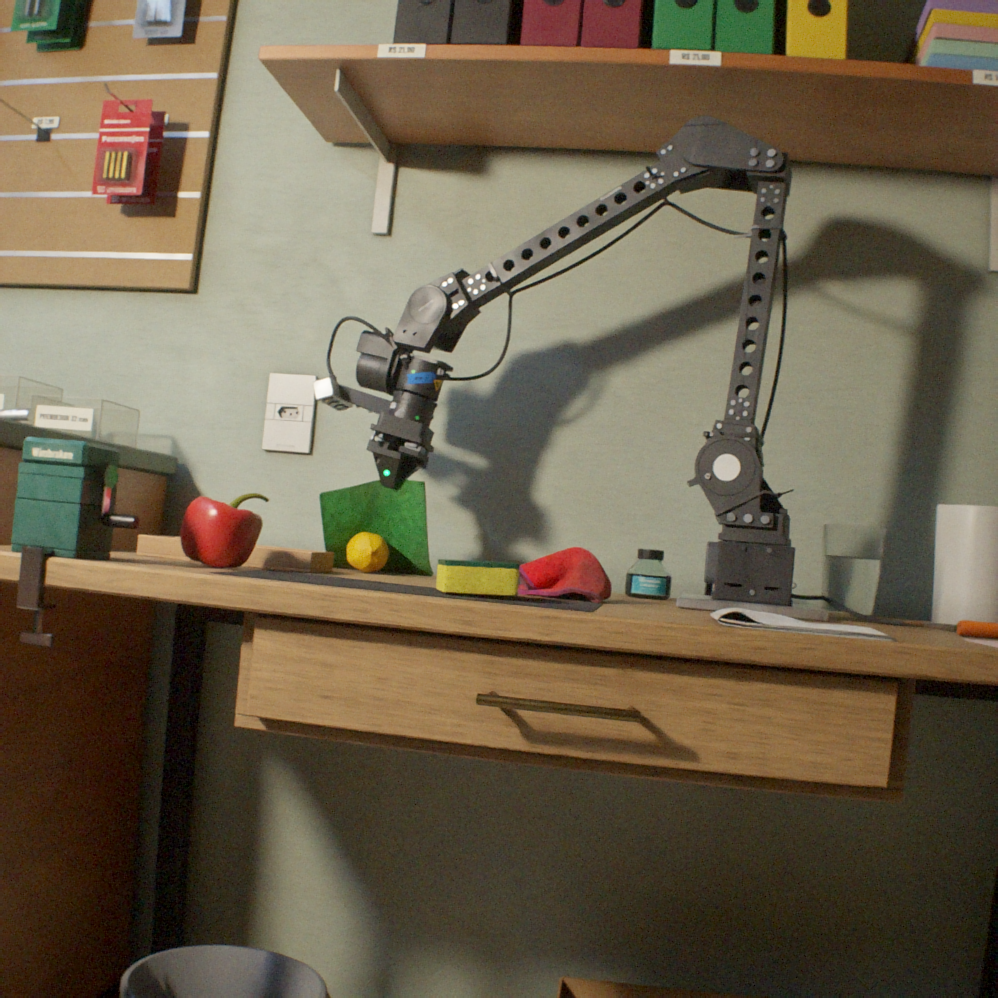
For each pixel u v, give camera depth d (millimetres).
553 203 1538
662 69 1235
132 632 1509
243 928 1547
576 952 1472
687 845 1458
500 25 1256
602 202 1290
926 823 1410
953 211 1450
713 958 1443
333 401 1373
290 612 919
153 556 1202
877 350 1456
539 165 1544
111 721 1463
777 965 1429
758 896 1439
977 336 1436
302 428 1565
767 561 1158
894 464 1445
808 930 1425
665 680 889
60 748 1331
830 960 1418
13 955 1234
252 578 953
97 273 1618
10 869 1225
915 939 1402
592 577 1125
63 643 1324
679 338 1499
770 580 1156
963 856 1399
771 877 1438
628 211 1288
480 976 1490
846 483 1453
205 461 1596
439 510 1537
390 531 1384
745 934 1438
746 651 859
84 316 1642
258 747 1559
